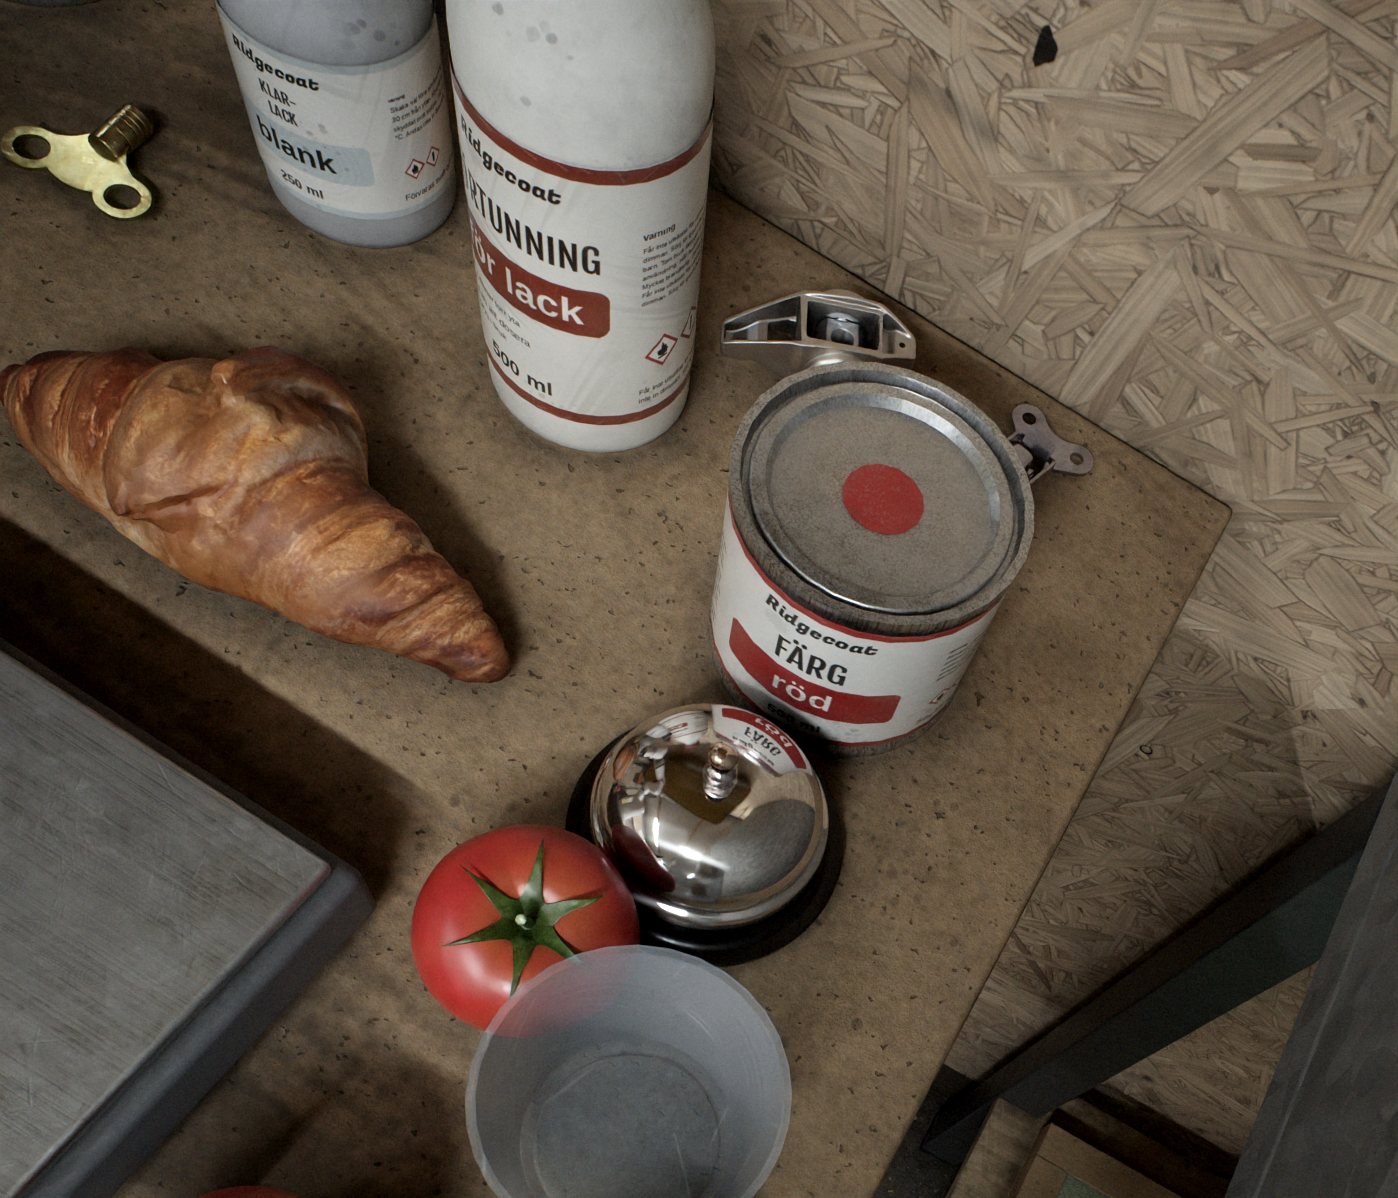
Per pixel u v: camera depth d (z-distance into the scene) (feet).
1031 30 1.268
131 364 1.164
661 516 1.412
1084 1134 3.474
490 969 1.073
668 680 1.351
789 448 1.176
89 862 1.022
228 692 1.231
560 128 1.040
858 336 1.478
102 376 1.145
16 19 1.410
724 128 1.525
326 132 1.282
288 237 1.408
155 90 1.425
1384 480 1.509
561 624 1.341
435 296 1.430
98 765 1.048
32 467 1.255
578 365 1.278
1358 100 1.185
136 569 1.248
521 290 1.208
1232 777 2.120
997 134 1.373
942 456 1.217
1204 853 2.351
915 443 1.214
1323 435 1.496
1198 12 1.186
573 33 0.986
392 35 1.226
